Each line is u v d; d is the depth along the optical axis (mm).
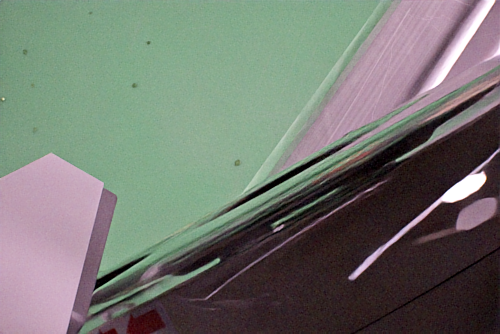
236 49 527
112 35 543
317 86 515
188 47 533
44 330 92
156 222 516
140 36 539
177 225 513
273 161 513
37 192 118
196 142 521
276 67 521
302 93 515
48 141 537
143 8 543
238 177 512
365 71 526
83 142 533
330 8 522
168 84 531
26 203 114
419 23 526
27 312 93
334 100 526
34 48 550
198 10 536
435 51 521
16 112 544
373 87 524
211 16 534
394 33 528
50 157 131
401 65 523
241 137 517
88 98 538
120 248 516
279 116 515
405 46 525
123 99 534
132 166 525
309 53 519
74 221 117
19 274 98
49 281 100
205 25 534
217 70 527
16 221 108
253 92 520
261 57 524
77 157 532
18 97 546
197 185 516
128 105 532
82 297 107
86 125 535
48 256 105
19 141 540
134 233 517
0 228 105
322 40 519
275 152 512
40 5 555
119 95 535
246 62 525
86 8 549
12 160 538
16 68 550
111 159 528
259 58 524
